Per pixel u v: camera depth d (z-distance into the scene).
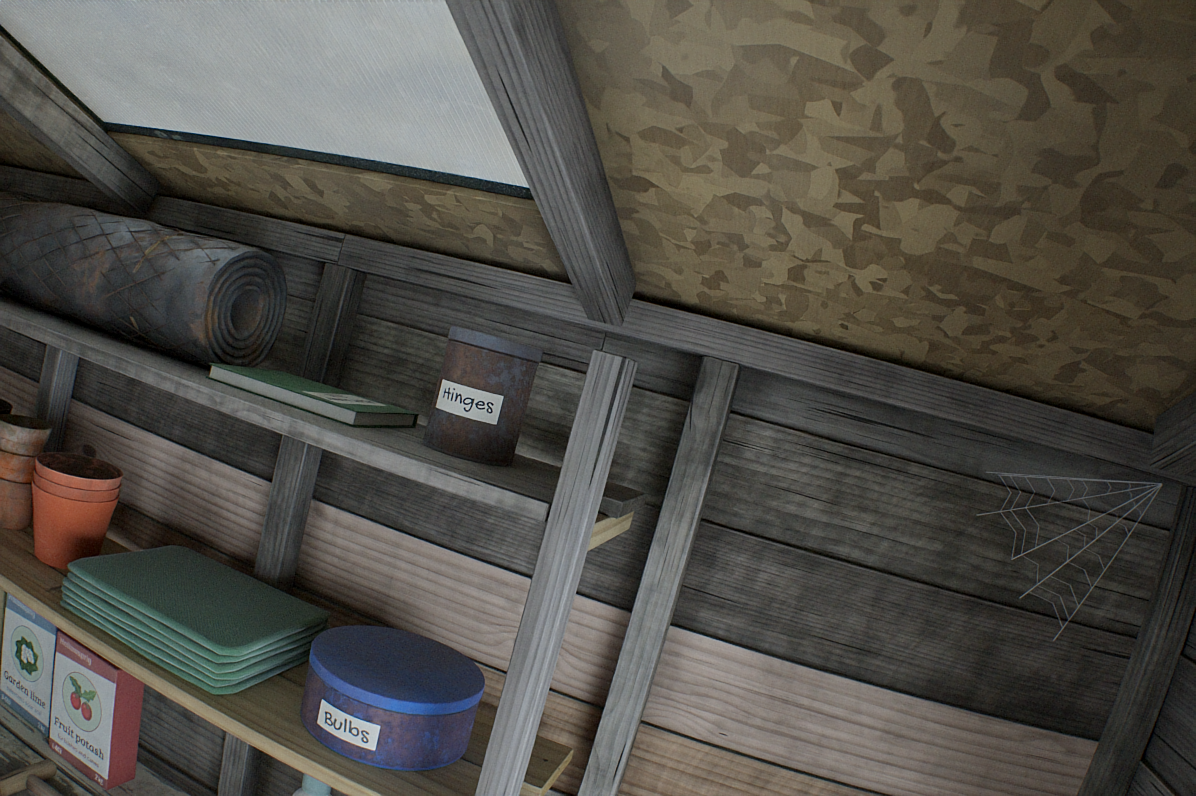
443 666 0.893
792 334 0.946
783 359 0.911
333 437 0.754
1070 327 0.695
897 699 0.896
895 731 0.896
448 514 1.064
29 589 0.882
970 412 0.852
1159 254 0.541
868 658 0.914
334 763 0.757
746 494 0.964
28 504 1.056
